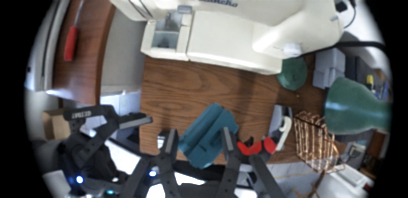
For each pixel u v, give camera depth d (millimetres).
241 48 290
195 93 384
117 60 285
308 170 1349
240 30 284
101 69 222
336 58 283
